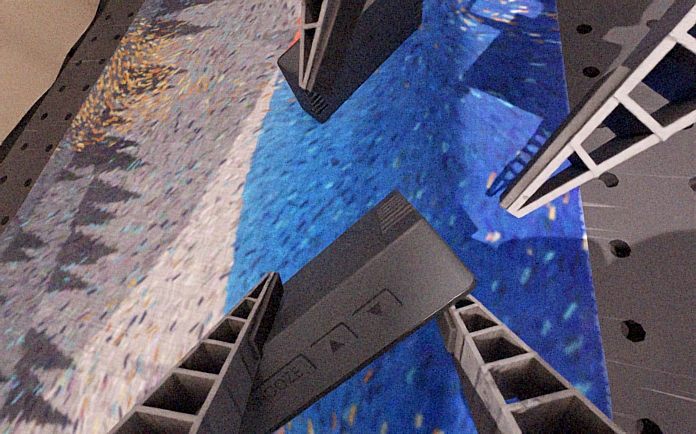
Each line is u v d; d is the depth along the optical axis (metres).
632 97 0.196
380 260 0.077
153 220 0.251
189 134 0.282
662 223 0.165
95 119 0.329
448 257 0.076
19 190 0.314
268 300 0.094
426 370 0.163
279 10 0.326
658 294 0.153
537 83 0.216
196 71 0.317
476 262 0.179
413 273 0.077
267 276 0.105
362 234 0.107
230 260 0.219
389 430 0.156
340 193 0.219
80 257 0.254
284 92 0.274
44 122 0.353
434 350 0.165
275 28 0.315
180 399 0.070
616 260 0.163
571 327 0.155
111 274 0.237
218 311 0.205
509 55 0.231
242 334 0.077
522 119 0.208
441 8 0.268
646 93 0.195
